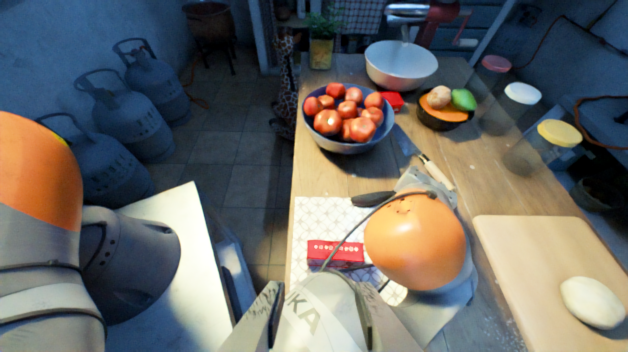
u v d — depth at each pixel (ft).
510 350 1.281
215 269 1.797
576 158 4.651
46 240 0.757
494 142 2.271
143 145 4.424
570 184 4.831
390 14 2.594
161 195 2.174
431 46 6.307
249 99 6.460
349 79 2.859
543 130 1.748
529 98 1.976
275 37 4.289
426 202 0.984
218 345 1.517
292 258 1.537
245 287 3.178
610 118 4.104
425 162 2.017
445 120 2.141
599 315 1.242
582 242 1.618
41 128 0.960
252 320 0.283
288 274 1.481
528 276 1.469
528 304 1.373
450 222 0.930
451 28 5.945
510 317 1.377
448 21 2.612
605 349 1.254
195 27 5.950
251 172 4.947
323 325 0.650
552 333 1.290
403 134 2.262
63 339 0.598
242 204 4.480
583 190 4.341
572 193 4.596
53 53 3.590
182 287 1.714
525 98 1.975
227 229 3.129
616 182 4.602
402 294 1.428
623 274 1.496
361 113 2.077
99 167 3.345
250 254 3.915
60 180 0.894
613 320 1.228
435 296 0.967
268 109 6.225
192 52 7.797
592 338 1.282
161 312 1.616
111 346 1.496
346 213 1.749
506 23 6.701
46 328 0.595
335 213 1.746
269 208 4.447
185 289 1.707
